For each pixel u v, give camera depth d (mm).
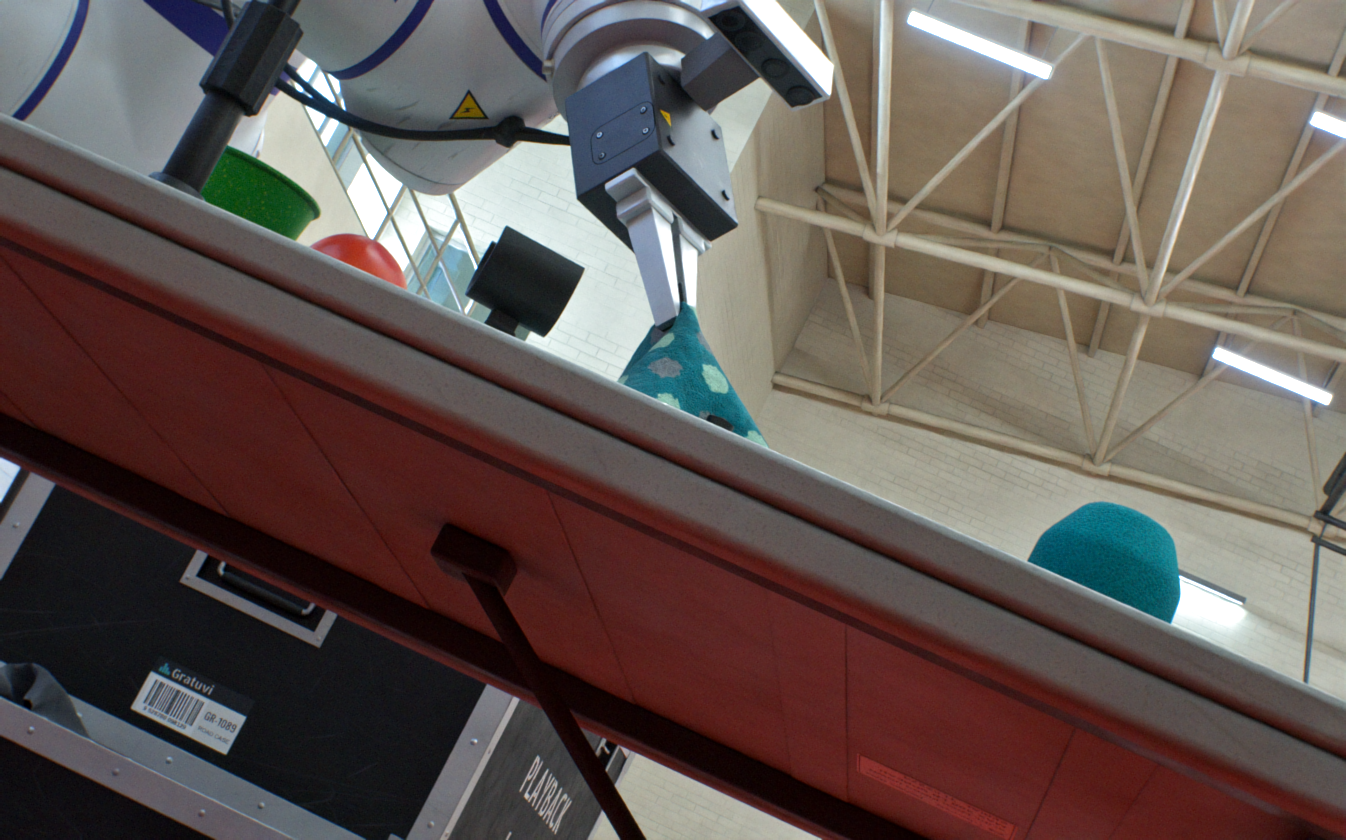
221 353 1291
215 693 2669
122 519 2734
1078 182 28806
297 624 2682
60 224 1126
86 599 2711
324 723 2651
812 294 33609
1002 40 26037
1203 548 32840
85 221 1125
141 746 2658
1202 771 1047
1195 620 32587
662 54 1428
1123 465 32821
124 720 2669
